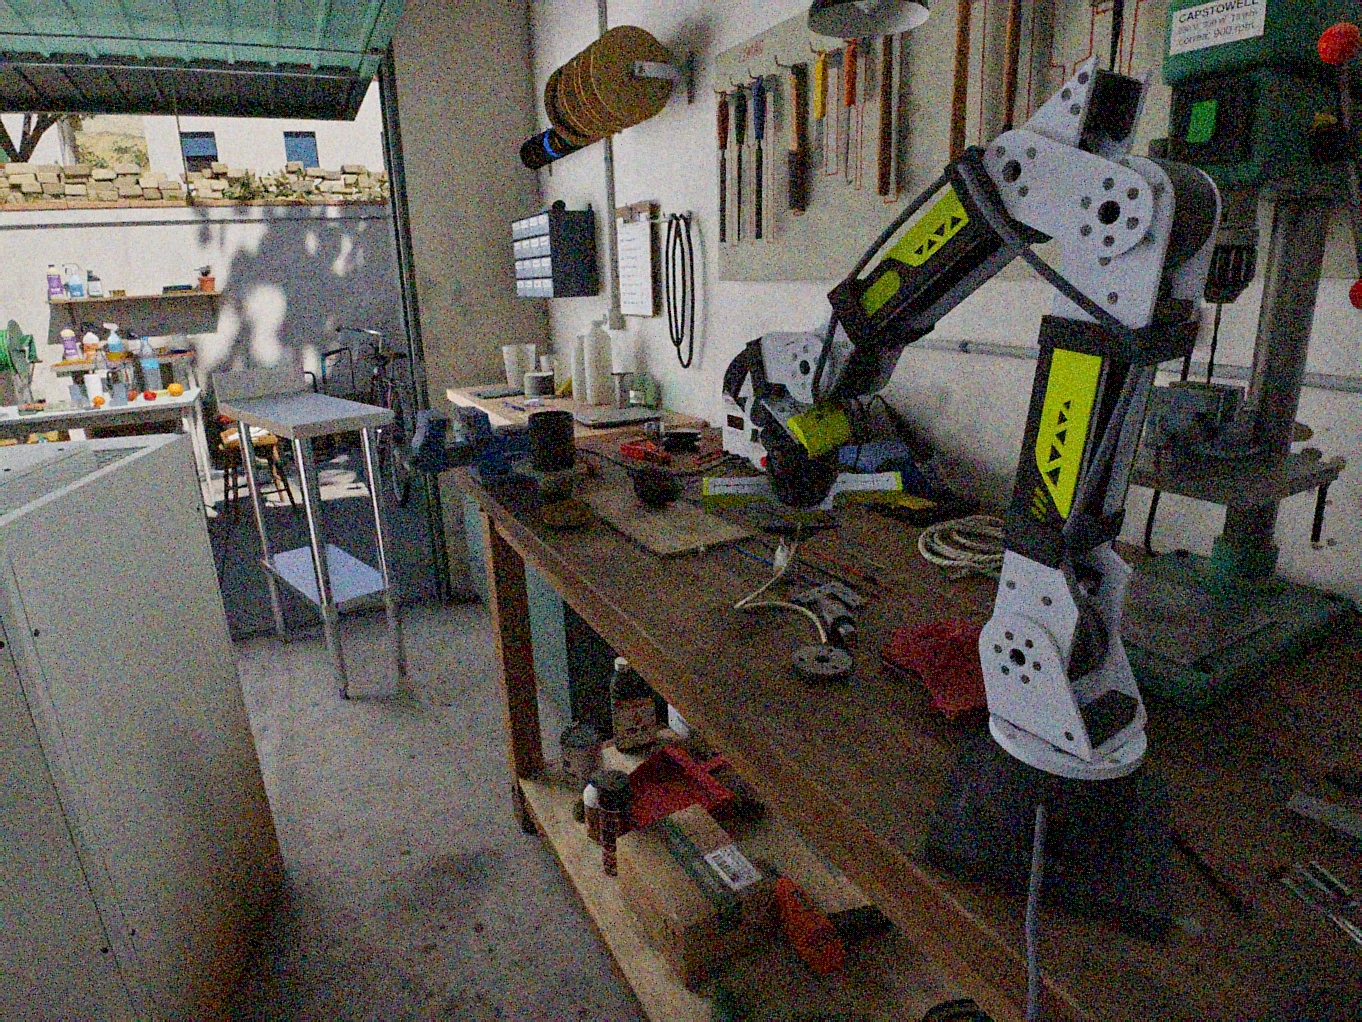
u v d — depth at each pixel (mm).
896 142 1250
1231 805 515
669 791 1683
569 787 1707
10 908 954
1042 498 432
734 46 1601
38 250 5148
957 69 1070
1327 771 535
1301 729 594
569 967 1425
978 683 622
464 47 2640
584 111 1962
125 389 3819
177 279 5609
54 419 3616
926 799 540
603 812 1405
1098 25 919
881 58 1211
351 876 1660
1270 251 726
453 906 1576
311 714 2317
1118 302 380
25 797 920
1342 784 524
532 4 2662
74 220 5210
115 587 1093
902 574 951
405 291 2788
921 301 556
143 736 1129
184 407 3929
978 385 1221
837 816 544
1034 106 1018
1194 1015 365
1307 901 350
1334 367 785
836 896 1378
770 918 1266
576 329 2763
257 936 1472
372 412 2232
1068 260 398
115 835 1020
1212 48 587
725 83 1652
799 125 1446
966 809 505
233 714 1487
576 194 2570
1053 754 450
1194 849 468
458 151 2716
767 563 1001
